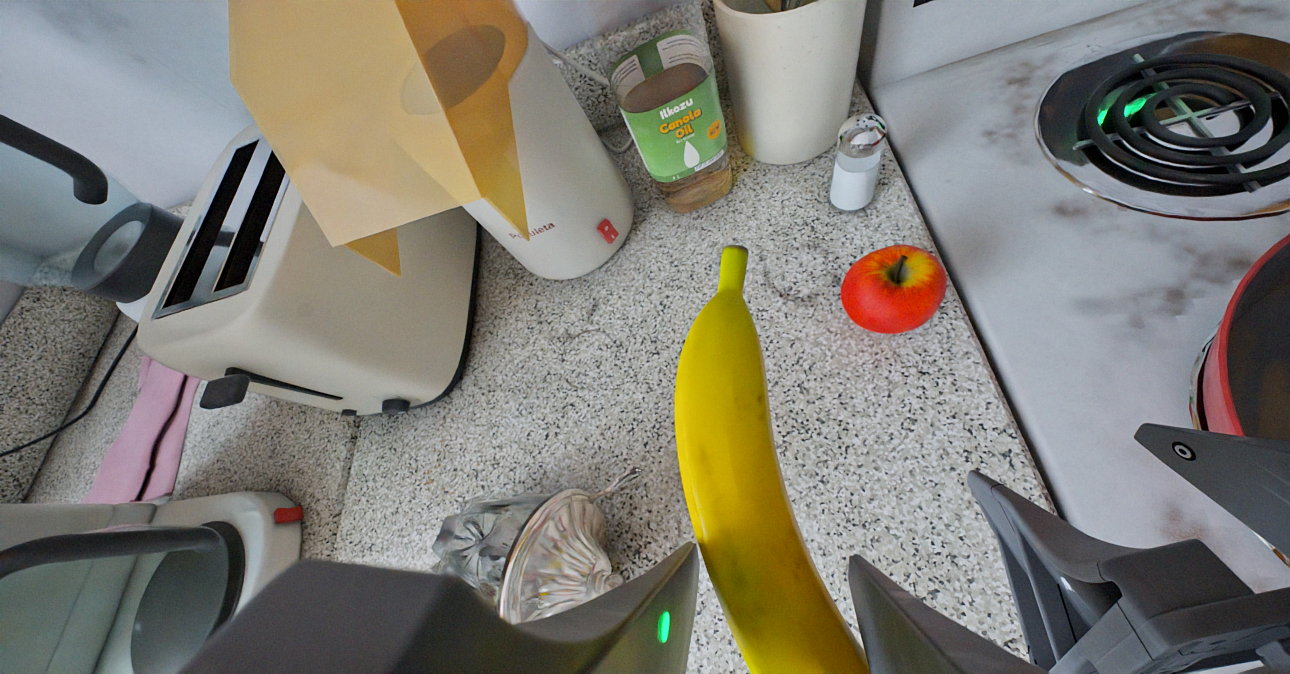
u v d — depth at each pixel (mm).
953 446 289
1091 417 276
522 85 281
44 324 649
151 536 319
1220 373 221
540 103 297
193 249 341
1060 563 126
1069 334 297
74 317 679
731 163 444
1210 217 296
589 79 464
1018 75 387
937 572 266
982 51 406
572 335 421
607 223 391
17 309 629
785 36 301
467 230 485
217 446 520
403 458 427
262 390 355
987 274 329
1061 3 371
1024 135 363
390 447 437
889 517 285
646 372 381
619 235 425
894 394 312
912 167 385
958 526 272
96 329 698
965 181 364
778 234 394
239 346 291
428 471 411
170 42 412
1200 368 267
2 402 599
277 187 360
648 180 471
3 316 626
